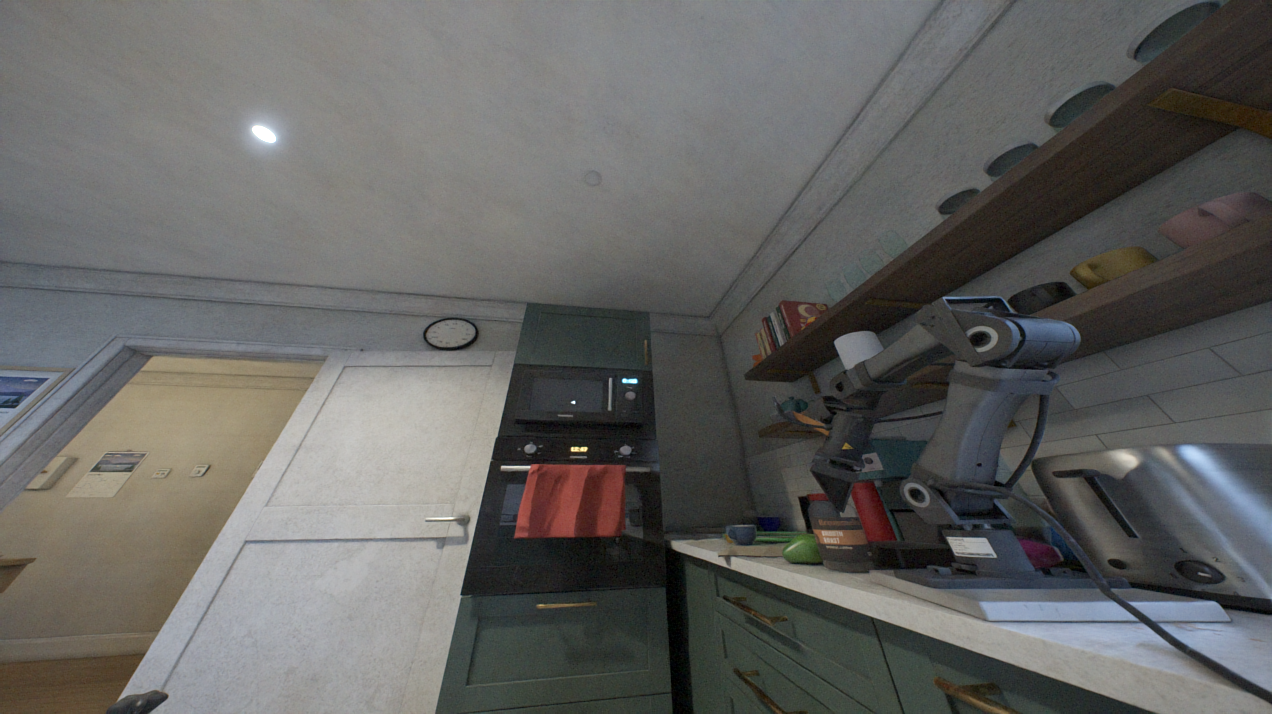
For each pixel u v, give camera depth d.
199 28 0.980
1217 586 0.329
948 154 1.003
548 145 1.306
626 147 1.317
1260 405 0.508
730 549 0.856
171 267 1.914
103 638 2.312
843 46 1.038
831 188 1.434
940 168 1.022
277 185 1.448
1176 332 0.586
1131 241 0.649
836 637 0.511
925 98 1.077
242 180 1.425
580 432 1.353
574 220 1.643
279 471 1.498
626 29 0.995
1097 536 0.408
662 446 1.961
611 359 1.580
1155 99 0.506
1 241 1.719
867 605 0.409
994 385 0.378
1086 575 0.373
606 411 1.393
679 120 1.228
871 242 1.248
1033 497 0.746
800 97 1.165
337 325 2.075
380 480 1.493
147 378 3.283
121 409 3.125
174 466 2.941
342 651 1.166
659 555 1.130
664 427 2.032
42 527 2.589
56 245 1.749
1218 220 0.463
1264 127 0.523
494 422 1.648
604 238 1.753
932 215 1.033
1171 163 0.604
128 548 2.598
